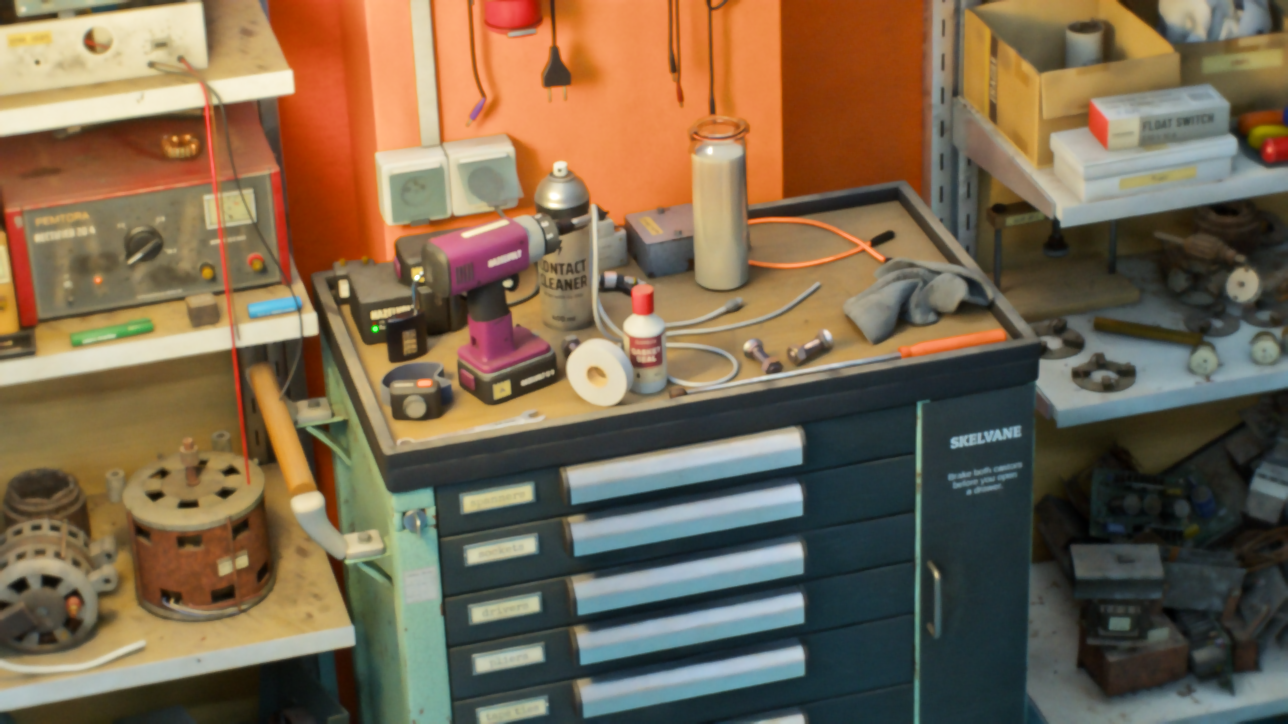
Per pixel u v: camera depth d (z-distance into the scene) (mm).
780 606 3600
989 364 3545
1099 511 4357
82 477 4068
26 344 3564
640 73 3813
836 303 3694
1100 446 4520
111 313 3634
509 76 3765
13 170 3610
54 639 3728
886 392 3523
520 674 3569
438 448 3390
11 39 3404
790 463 3506
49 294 3589
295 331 3617
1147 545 4199
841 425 3534
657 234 3768
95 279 3592
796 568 3576
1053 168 3944
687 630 3574
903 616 3689
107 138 3682
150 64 3457
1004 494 3641
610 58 3792
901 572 3656
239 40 3549
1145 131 3851
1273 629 4252
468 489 3433
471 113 3742
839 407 3514
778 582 3612
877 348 3591
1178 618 4289
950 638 3719
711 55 3800
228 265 3548
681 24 3798
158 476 4099
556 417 3473
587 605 3518
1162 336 4112
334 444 3796
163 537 3726
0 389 3975
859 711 3736
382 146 3761
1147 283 4275
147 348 3574
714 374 3549
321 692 3931
